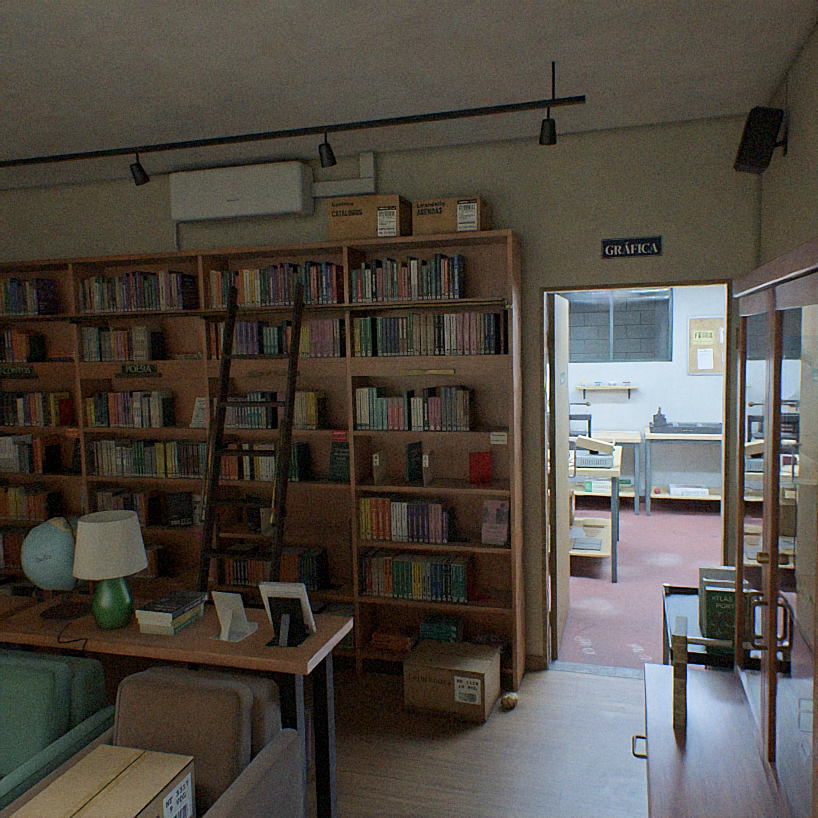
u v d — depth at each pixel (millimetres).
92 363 4463
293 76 2924
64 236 4784
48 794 1972
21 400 4672
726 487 3784
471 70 2905
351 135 3770
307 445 4286
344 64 2810
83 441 4530
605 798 2987
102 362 4442
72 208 4747
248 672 4199
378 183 4156
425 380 4173
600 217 3835
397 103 3283
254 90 3074
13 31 2470
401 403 3957
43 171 4402
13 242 4901
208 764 2236
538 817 2878
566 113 3495
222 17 2389
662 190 3738
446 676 3627
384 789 3078
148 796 1948
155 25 2440
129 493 4644
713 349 7828
